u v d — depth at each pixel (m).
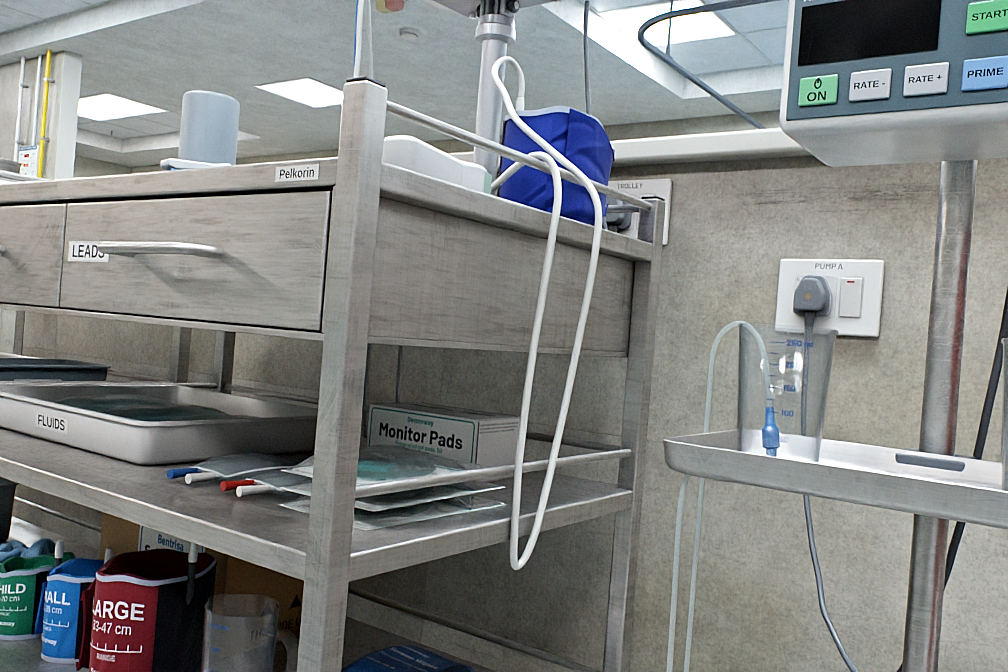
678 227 1.124
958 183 0.654
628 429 1.036
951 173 0.658
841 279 0.987
